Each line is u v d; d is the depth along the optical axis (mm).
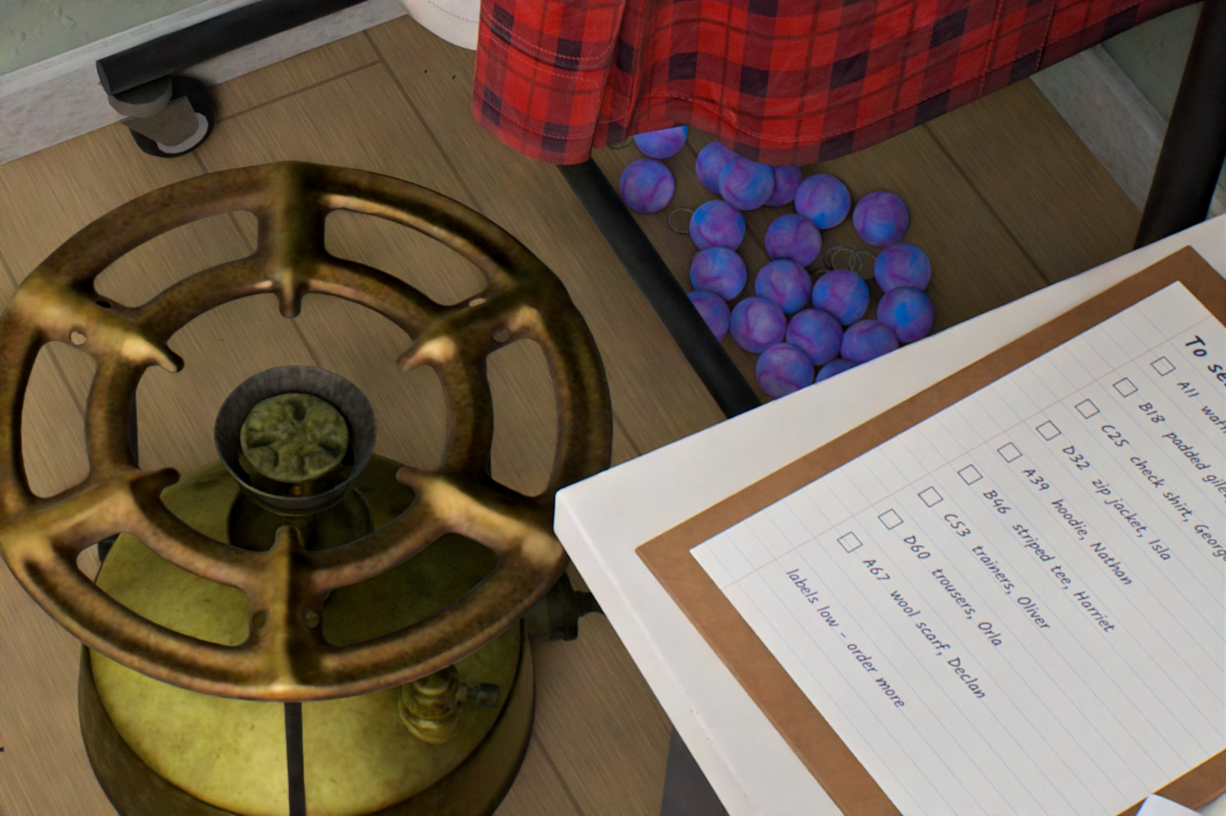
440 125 2180
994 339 1124
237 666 1567
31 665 1922
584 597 1847
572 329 1690
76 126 2173
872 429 1098
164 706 1772
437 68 2213
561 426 1653
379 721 1755
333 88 2204
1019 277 2080
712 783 1042
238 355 2063
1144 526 1069
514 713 1800
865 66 1309
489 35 1233
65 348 2071
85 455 2017
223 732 1756
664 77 1312
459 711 1751
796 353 2006
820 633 1048
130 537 1853
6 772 1877
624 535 1078
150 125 2118
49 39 2123
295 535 1618
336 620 1777
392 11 2233
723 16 1282
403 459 2007
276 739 1750
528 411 2027
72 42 2135
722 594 1059
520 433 2016
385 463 1880
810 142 1333
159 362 1689
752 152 1337
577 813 1847
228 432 1689
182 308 1709
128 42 2139
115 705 1786
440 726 1746
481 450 1644
